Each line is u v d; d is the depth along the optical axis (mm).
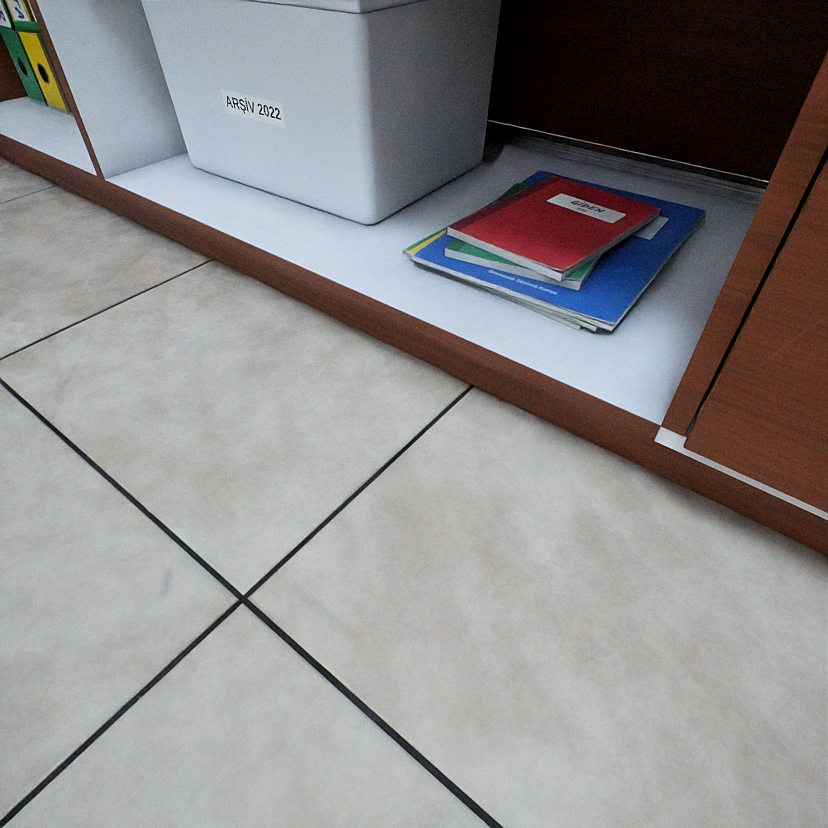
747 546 443
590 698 361
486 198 746
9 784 327
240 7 601
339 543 447
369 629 395
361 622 399
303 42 579
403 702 359
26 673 373
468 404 566
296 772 331
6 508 473
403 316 550
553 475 498
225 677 371
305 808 318
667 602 409
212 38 653
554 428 541
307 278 617
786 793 322
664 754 337
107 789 325
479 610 405
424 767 334
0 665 377
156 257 796
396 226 686
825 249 284
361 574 427
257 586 422
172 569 430
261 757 337
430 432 538
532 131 889
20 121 1005
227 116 717
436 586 419
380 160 639
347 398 574
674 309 548
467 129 761
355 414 556
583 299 532
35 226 871
